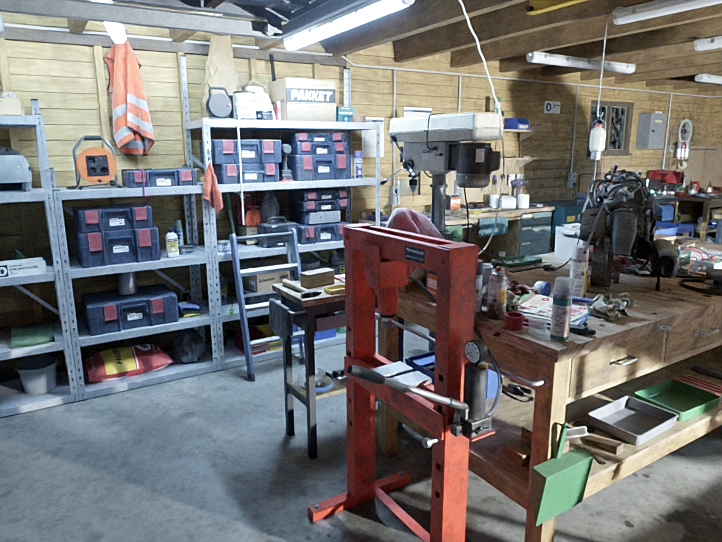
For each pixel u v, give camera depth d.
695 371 2.737
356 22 2.733
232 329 4.148
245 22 2.135
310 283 2.525
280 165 3.867
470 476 2.405
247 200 3.842
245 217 3.767
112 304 3.190
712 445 2.631
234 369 3.619
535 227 5.053
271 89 3.710
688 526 2.067
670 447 2.166
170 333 3.897
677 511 2.154
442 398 1.504
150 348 3.532
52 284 3.441
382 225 2.897
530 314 1.934
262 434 2.781
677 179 6.206
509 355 1.819
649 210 2.303
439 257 1.550
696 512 2.146
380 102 4.417
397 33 3.385
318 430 2.817
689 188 7.123
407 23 3.290
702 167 7.201
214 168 3.491
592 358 1.743
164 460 2.552
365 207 4.524
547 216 5.115
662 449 2.133
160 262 3.270
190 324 3.437
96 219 3.056
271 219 3.708
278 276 3.809
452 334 1.573
